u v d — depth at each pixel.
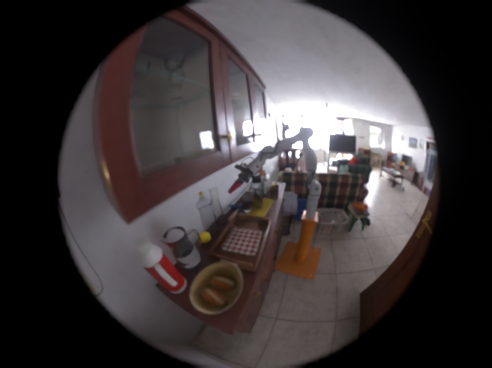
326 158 5.186
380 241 1.003
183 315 0.413
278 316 0.649
